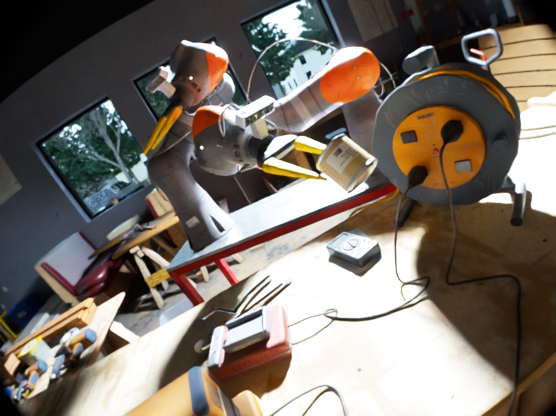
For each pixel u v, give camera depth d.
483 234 0.536
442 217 0.645
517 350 0.325
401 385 0.374
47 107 3.671
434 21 4.579
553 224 0.463
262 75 4.258
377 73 0.896
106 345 1.752
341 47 4.516
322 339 0.512
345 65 0.877
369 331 0.479
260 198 4.843
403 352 0.416
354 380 0.415
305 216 1.058
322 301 0.597
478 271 0.470
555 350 0.301
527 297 0.384
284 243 3.042
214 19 3.862
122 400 0.603
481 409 0.298
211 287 2.963
